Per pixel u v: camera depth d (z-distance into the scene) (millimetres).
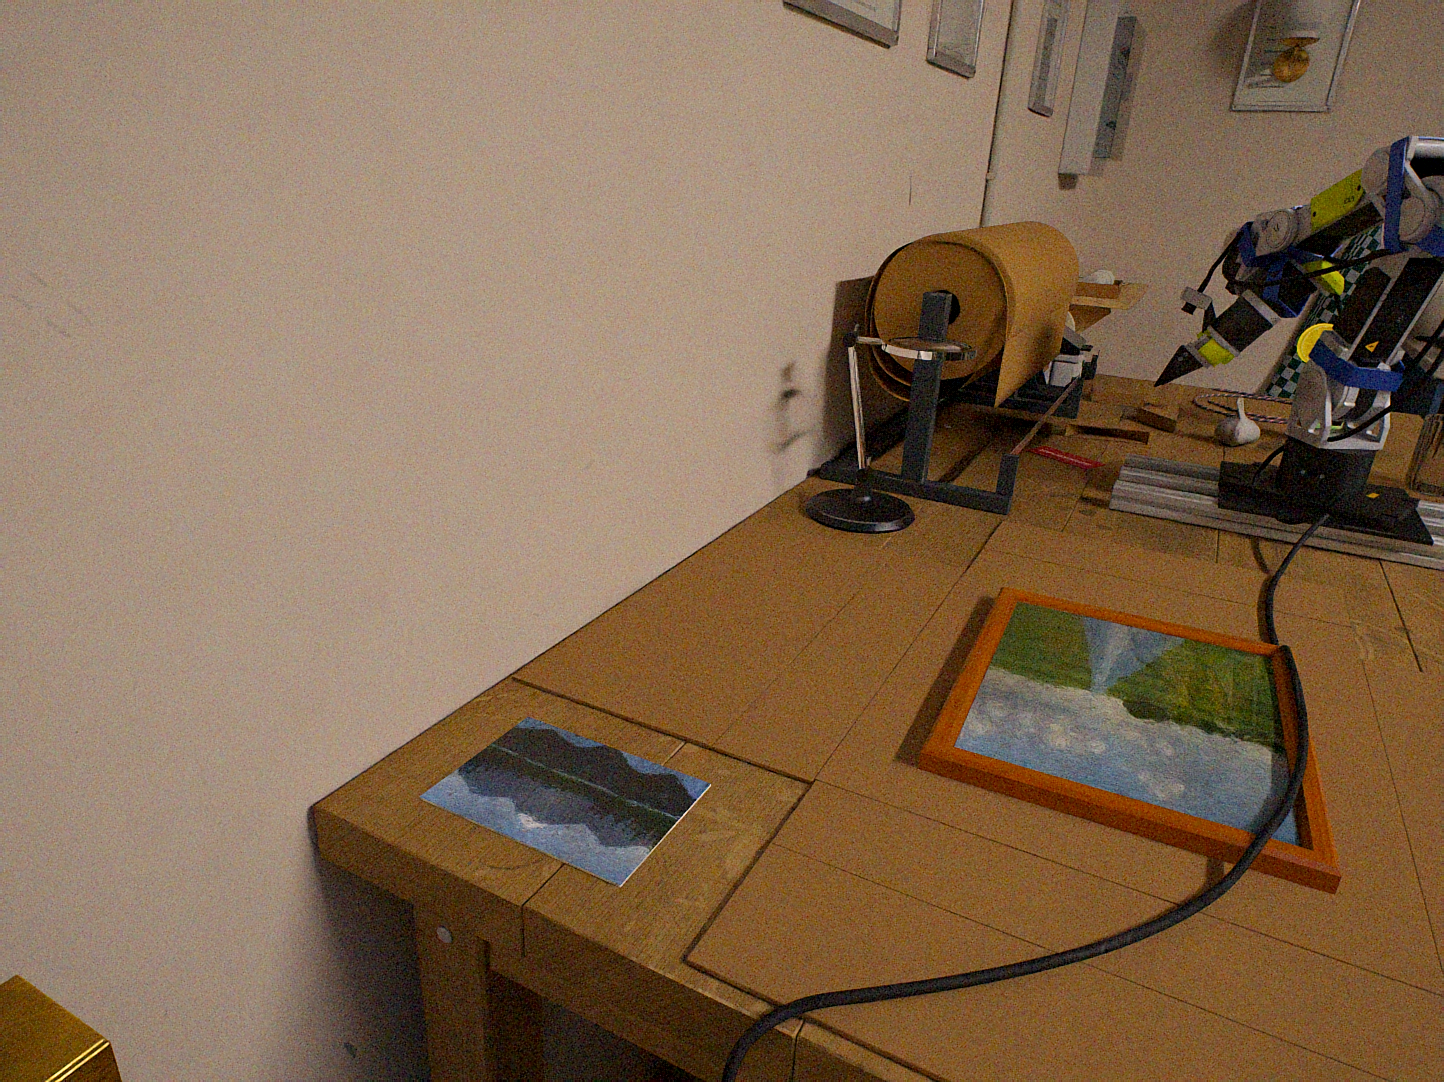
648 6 691
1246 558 1003
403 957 677
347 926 617
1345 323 1015
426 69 522
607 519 796
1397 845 562
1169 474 1176
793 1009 429
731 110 833
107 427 410
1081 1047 421
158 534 441
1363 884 529
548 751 616
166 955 496
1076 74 2261
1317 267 1108
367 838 541
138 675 448
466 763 600
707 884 512
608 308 730
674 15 723
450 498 616
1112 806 562
